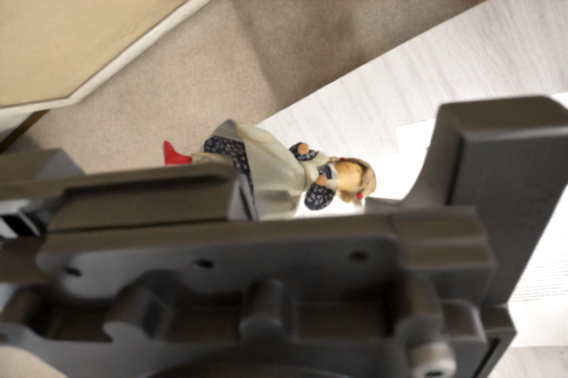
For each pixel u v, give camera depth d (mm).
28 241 60
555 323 374
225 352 51
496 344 84
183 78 1315
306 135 379
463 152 53
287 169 145
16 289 54
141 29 1161
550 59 298
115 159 1520
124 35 1134
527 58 303
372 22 1091
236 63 1244
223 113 1319
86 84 1331
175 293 51
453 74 324
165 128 1405
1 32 770
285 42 1178
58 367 62
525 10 292
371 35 1104
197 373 54
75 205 55
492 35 305
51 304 56
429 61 326
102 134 1495
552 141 51
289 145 388
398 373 53
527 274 365
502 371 410
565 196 330
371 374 54
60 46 967
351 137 367
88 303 55
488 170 55
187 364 56
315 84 1196
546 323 376
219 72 1271
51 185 58
